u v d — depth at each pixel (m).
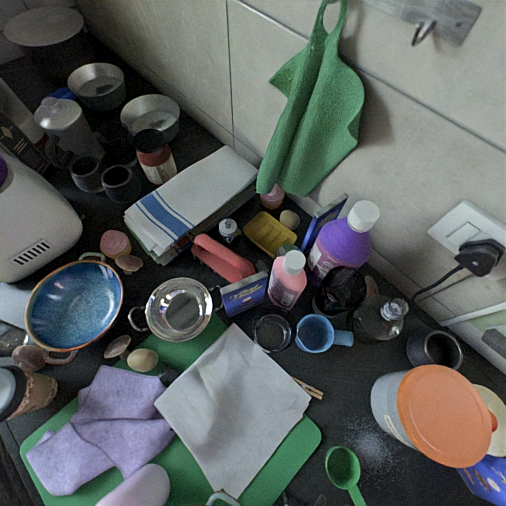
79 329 0.541
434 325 0.580
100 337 0.493
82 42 0.851
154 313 0.547
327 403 0.507
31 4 0.872
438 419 0.391
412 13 0.292
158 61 0.769
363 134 0.431
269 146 0.519
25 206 0.494
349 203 0.555
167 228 0.567
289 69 0.436
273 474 0.454
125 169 0.666
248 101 0.588
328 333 0.520
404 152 0.399
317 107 0.427
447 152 0.355
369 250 0.443
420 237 0.474
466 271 0.448
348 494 0.449
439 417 0.392
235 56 0.531
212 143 0.790
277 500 0.443
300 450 0.470
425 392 0.406
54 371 0.513
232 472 0.450
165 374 0.496
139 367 0.480
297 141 0.493
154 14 0.642
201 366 0.510
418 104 0.345
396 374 0.481
